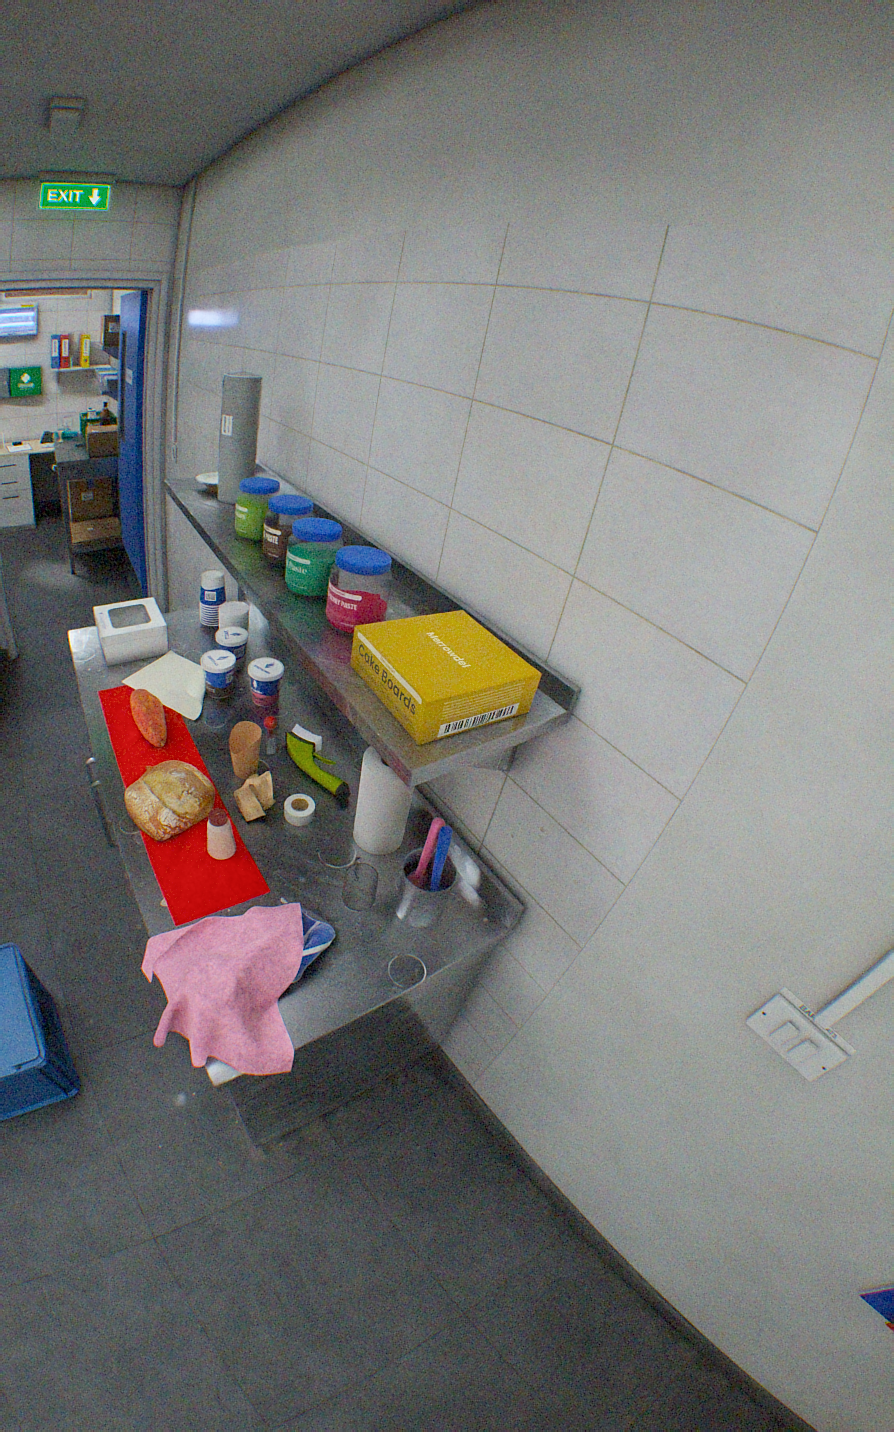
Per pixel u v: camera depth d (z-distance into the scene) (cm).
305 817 117.1
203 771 125.3
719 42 36.9
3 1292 61.8
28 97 84.6
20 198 160.1
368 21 68.0
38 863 180.0
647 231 55.6
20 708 247.6
